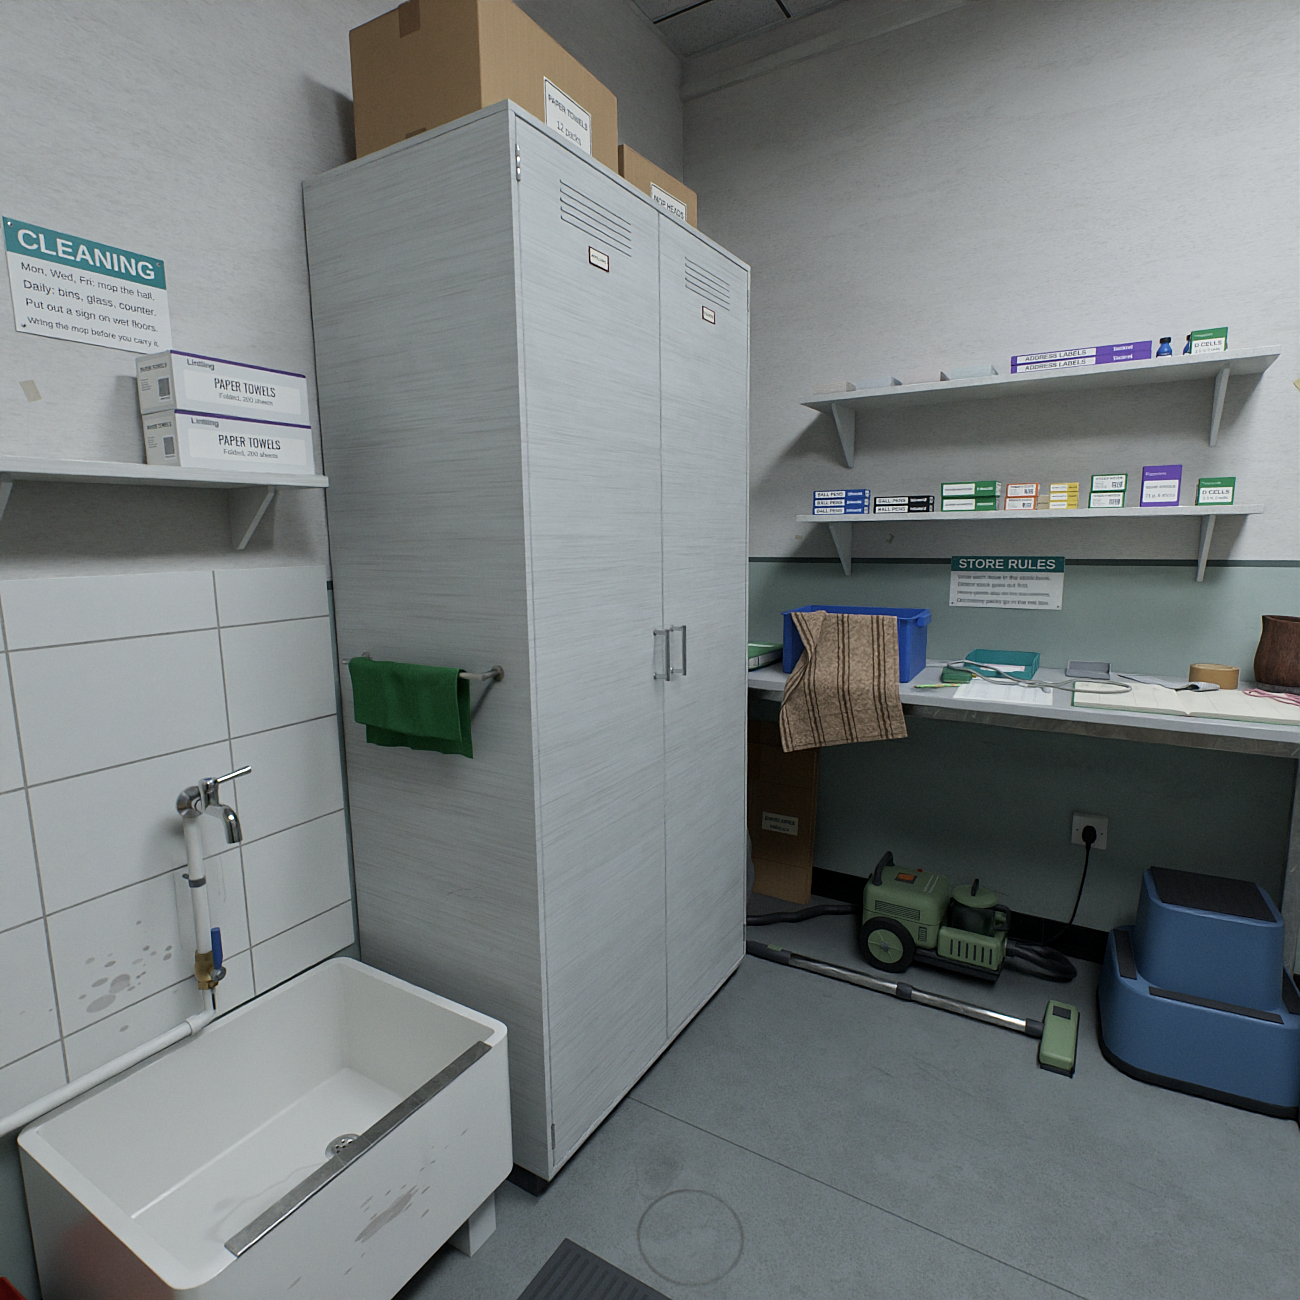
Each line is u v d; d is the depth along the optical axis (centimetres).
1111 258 198.5
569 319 130.1
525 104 132.6
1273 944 165.5
